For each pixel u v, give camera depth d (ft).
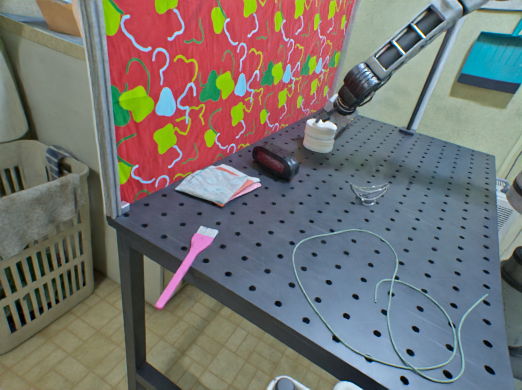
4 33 3.599
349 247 2.330
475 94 5.636
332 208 2.725
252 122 3.396
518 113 5.488
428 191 3.267
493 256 2.525
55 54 3.381
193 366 3.873
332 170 3.329
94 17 1.594
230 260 2.032
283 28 3.220
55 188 3.268
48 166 3.997
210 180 2.677
